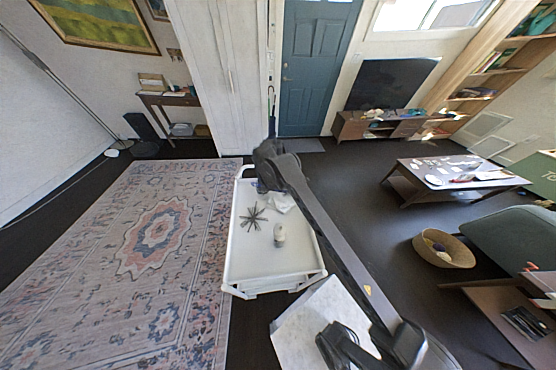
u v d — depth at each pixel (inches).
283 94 90.92
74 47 70.34
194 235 58.01
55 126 73.60
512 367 39.91
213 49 55.32
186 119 95.90
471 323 45.94
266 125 79.08
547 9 75.35
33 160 66.79
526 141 90.68
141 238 56.79
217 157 92.44
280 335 24.61
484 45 80.76
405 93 93.35
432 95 99.73
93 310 43.87
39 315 43.63
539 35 78.42
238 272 23.58
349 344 17.74
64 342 40.38
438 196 71.28
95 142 87.65
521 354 38.44
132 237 56.98
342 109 102.92
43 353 39.48
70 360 38.59
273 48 75.04
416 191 72.85
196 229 59.68
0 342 40.99
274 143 17.94
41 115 70.20
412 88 91.73
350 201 73.07
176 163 86.44
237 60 58.14
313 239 27.29
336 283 29.63
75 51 71.20
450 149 108.75
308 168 89.06
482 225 52.85
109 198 68.38
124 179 76.34
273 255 25.47
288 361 23.00
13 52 66.50
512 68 89.68
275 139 17.45
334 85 90.88
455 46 86.22
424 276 52.73
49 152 70.98
